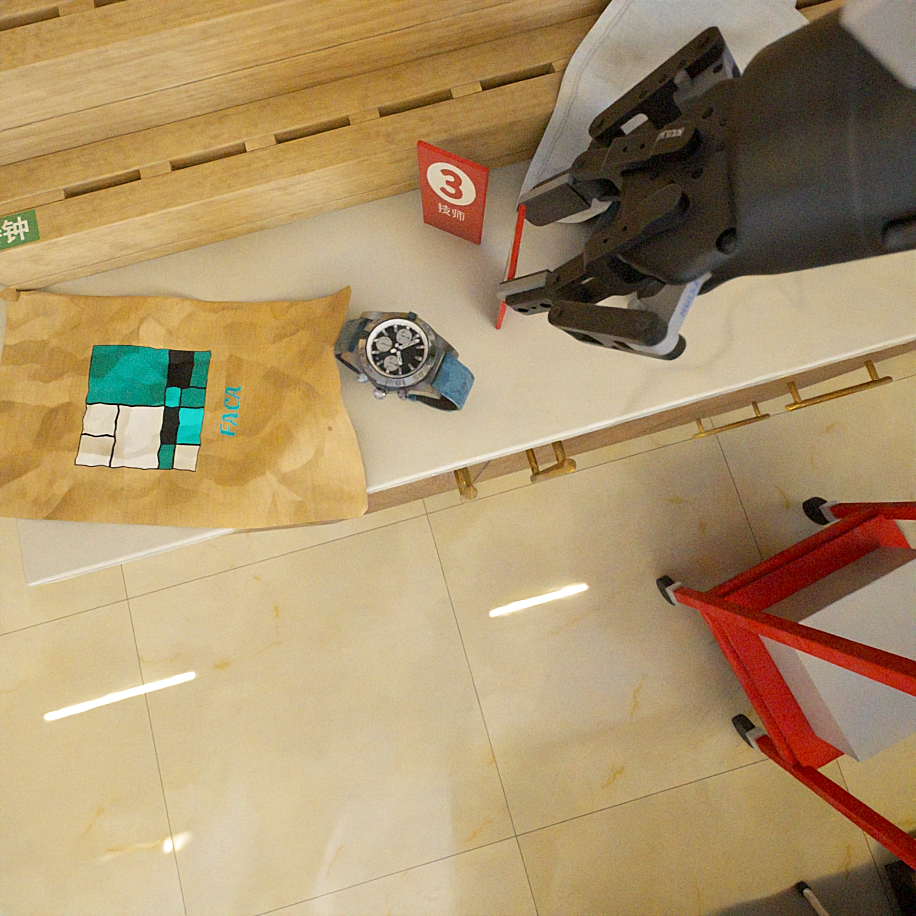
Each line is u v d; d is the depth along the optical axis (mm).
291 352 303
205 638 1159
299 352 301
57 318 322
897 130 117
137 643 1159
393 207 333
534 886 1078
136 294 326
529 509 1195
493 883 1080
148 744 1127
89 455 307
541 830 1094
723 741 1117
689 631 1151
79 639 1161
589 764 1112
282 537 1191
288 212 323
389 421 312
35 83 257
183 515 301
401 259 328
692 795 1101
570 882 1079
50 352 319
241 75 283
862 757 813
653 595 1164
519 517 1192
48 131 284
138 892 1084
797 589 950
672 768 1110
